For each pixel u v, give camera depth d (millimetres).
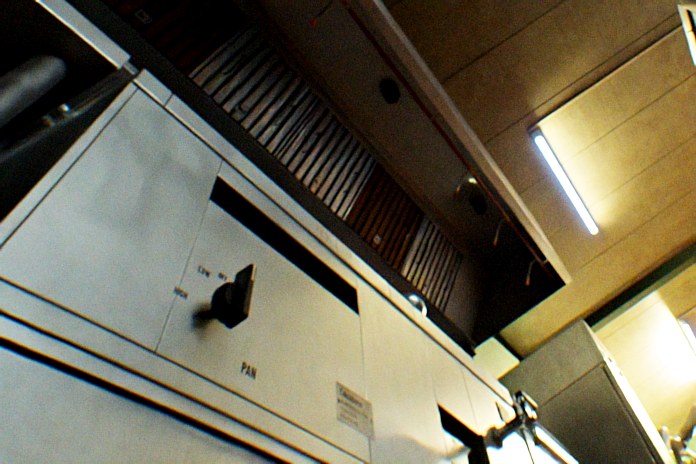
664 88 3295
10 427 295
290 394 504
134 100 558
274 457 447
